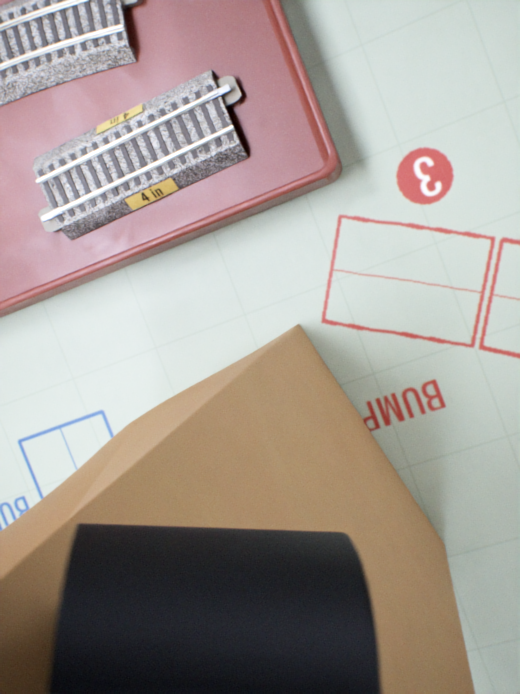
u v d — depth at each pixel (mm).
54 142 362
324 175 309
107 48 342
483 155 328
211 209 351
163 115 340
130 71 350
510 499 344
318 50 336
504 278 333
